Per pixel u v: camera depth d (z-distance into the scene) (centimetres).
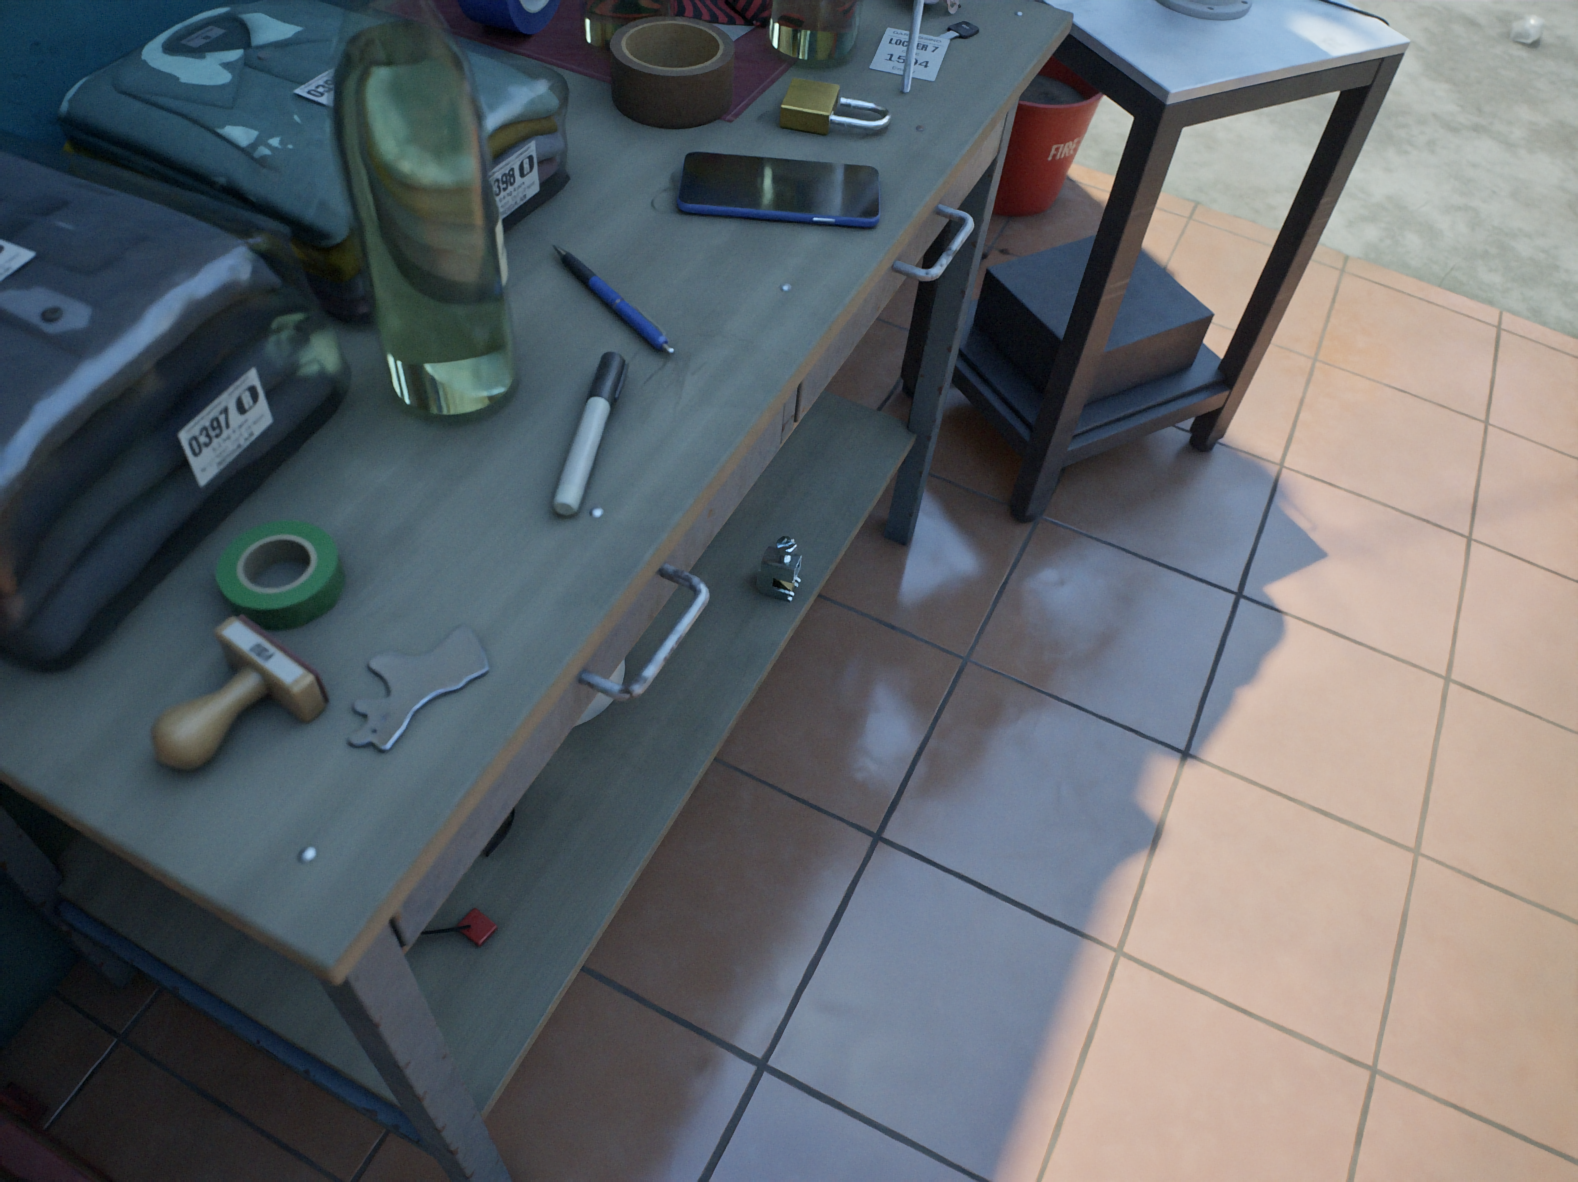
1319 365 204.8
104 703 60.1
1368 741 156.6
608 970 131.1
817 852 141.5
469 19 106.2
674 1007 129.1
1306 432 193.7
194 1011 125.1
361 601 65.1
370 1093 102.7
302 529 65.6
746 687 129.4
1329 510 182.9
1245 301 214.8
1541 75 284.8
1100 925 138.1
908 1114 123.7
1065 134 211.4
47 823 115.0
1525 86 280.2
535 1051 125.3
